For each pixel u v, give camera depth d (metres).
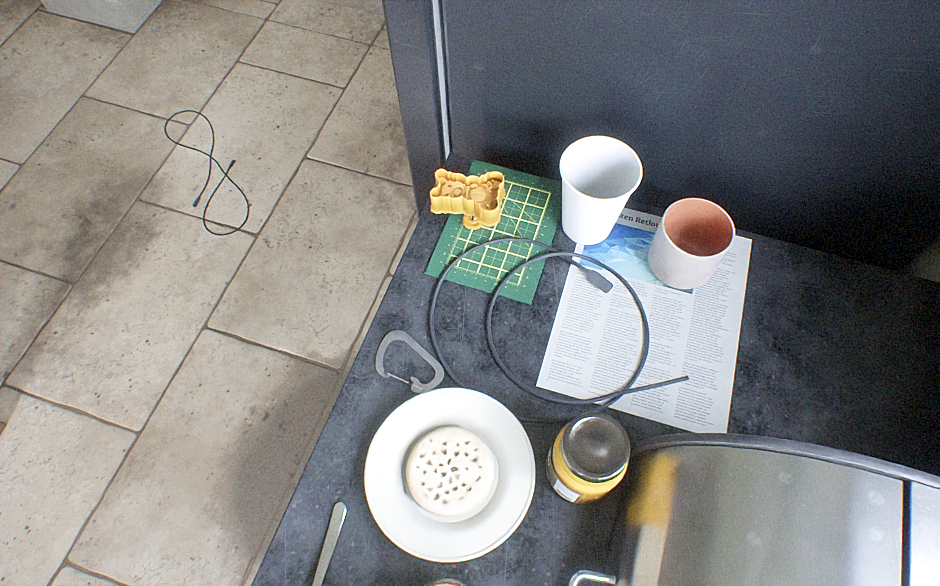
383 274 1.787
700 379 0.690
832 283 0.748
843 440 0.660
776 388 0.686
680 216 0.737
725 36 0.609
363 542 0.610
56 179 1.934
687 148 0.751
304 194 1.915
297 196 1.912
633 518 0.567
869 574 0.436
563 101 0.750
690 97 0.685
